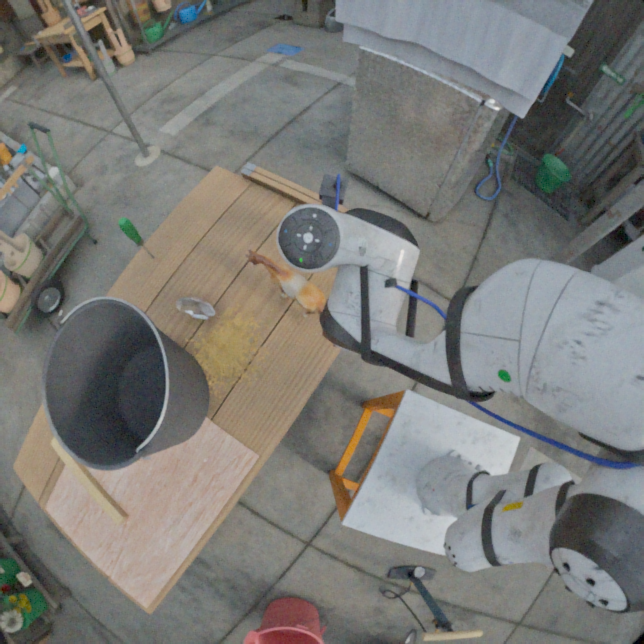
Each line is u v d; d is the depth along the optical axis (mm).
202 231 820
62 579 1050
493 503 355
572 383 138
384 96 1143
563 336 146
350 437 1366
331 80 2165
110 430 569
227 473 635
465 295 237
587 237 609
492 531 312
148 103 2170
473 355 217
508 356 185
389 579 1131
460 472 570
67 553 1116
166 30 2649
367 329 351
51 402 434
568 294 151
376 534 651
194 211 842
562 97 1324
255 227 818
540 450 1291
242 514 1257
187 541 578
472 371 222
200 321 743
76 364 525
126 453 511
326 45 2414
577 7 144
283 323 739
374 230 353
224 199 851
